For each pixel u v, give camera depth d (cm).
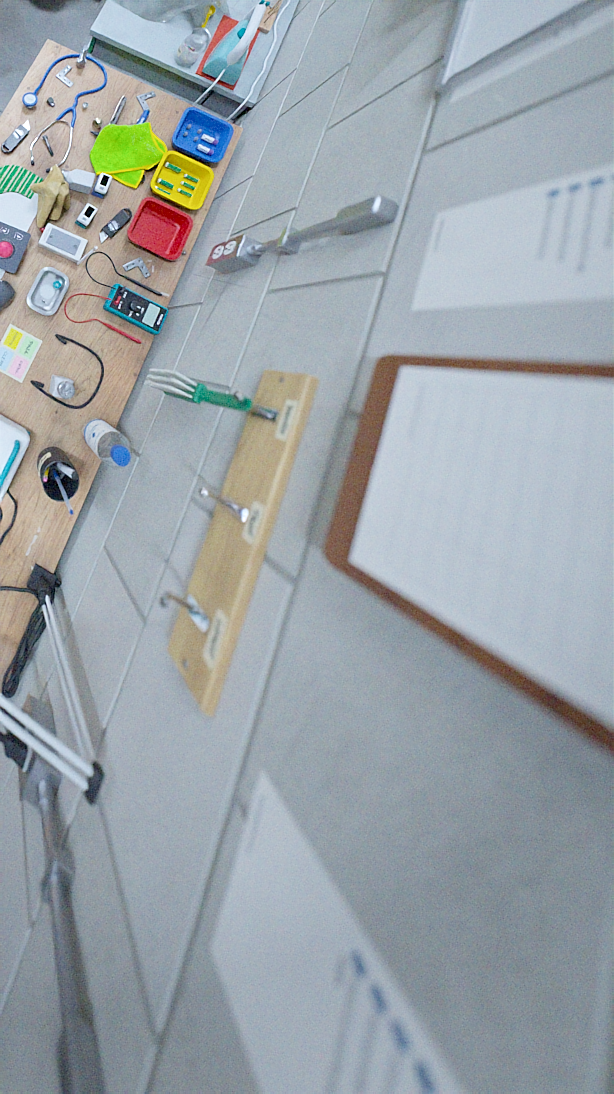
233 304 71.3
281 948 25.9
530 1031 17.6
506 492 24.9
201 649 41.0
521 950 18.6
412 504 29.2
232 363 62.8
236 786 33.4
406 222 45.1
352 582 32.5
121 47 117.3
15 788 60.9
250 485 45.6
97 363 89.8
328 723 29.5
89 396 88.0
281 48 117.5
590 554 20.8
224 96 116.6
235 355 63.1
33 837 52.1
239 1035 25.8
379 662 28.5
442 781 23.2
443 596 25.3
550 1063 16.9
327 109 74.4
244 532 43.1
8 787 62.7
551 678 20.1
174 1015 29.4
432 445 29.9
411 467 30.5
